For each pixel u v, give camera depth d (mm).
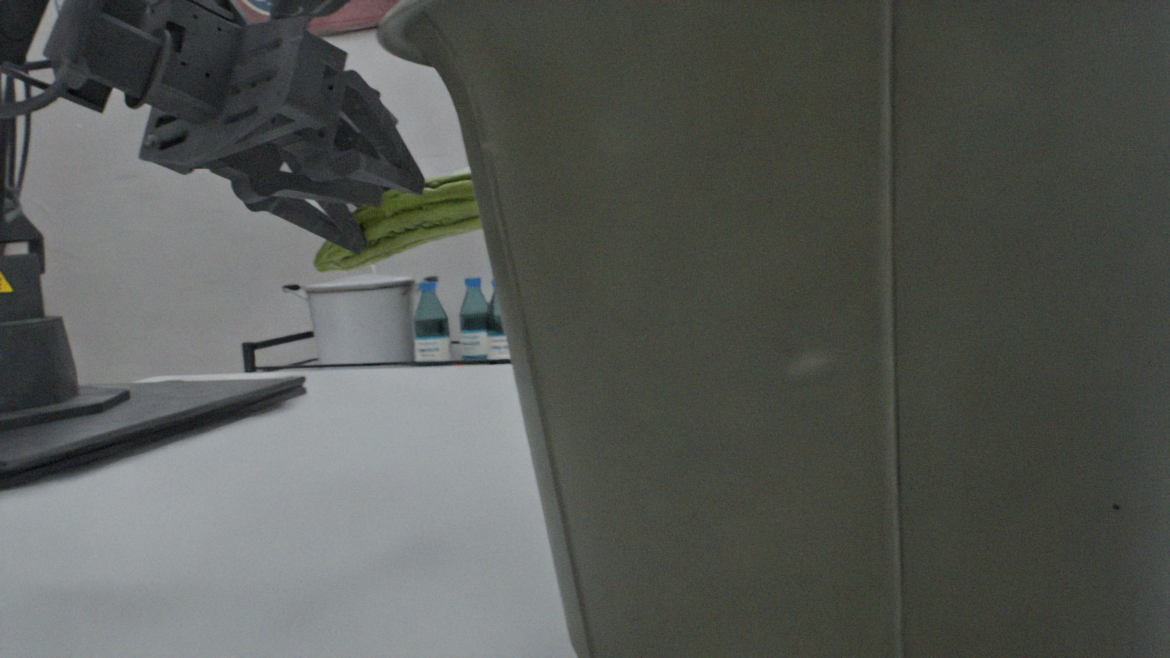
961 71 307
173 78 547
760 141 318
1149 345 342
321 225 676
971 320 322
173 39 554
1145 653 372
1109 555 351
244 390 1110
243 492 787
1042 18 306
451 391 1190
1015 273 321
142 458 943
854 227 317
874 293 321
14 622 546
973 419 329
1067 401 333
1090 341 331
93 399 1054
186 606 550
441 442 912
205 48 559
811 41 308
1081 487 341
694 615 365
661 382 350
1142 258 333
